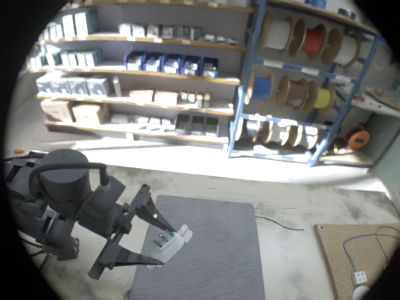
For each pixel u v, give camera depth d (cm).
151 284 38.9
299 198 63.1
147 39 142.2
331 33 138.6
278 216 56.9
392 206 63.6
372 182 197.4
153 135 199.3
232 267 43.8
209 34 153.4
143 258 25.8
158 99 181.2
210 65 177.1
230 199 59.9
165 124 211.2
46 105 181.5
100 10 148.2
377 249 47.7
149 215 30.6
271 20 128.2
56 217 34.7
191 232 48.1
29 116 223.5
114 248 24.0
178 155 197.1
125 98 184.4
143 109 218.9
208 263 44.0
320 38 131.2
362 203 63.8
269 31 129.3
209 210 55.4
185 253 45.3
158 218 30.5
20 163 24.2
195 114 220.6
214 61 174.4
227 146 218.5
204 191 61.2
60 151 23.2
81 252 42.0
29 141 186.6
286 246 49.6
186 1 123.6
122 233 27.5
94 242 44.5
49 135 198.3
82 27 136.2
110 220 25.8
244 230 51.7
